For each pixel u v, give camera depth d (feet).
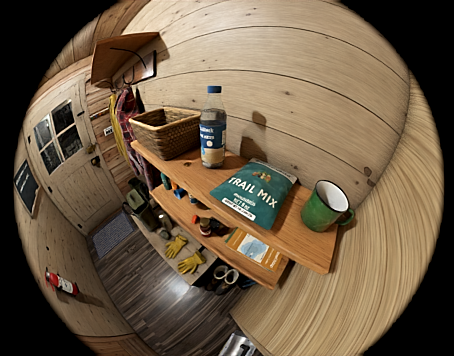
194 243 3.653
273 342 0.507
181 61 1.058
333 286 0.553
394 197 0.355
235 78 0.920
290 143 0.991
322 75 0.533
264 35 0.533
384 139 0.440
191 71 1.091
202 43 0.802
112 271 3.414
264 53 0.651
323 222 0.687
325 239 0.727
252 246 1.704
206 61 0.933
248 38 0.608
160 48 1.035
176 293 3.521
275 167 1.166
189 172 1.135
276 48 0.576
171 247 3.370
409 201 0.205
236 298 3.614
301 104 0.760
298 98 0.747
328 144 0.789
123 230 4.931
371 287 0.232
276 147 1.090
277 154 1.121
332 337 0.178
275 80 0.759
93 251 3.685
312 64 0.522
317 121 0.756
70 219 3.067
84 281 1.770
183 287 3.739
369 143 0.551
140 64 1.353
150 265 4.116
